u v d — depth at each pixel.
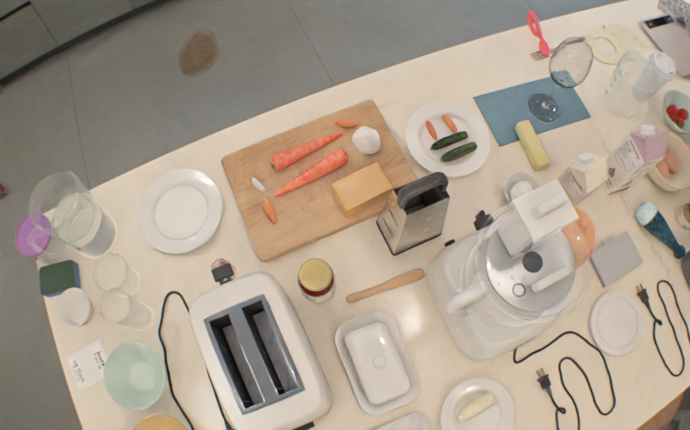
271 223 1.007
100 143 2.120
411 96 1.135
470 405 0.885
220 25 2.343
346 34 2.322
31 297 1.875
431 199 0.977
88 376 0.913
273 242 0.994
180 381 0.920
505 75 1.163
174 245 0.994
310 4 2.389
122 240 1.013
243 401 0.739
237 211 1.038
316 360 0.850
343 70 2.248
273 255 0.985
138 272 0.991
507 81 1.157
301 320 0.966
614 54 1.197
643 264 1.007
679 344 0.939
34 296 1.877
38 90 2.231
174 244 0.995
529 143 1.064
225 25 2.343
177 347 0.942
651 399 0.905
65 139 2.130
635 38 1.224
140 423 0.832
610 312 0.961
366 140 1.020
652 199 1.061
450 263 0.851
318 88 2.214
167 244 0.994
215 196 1.029
